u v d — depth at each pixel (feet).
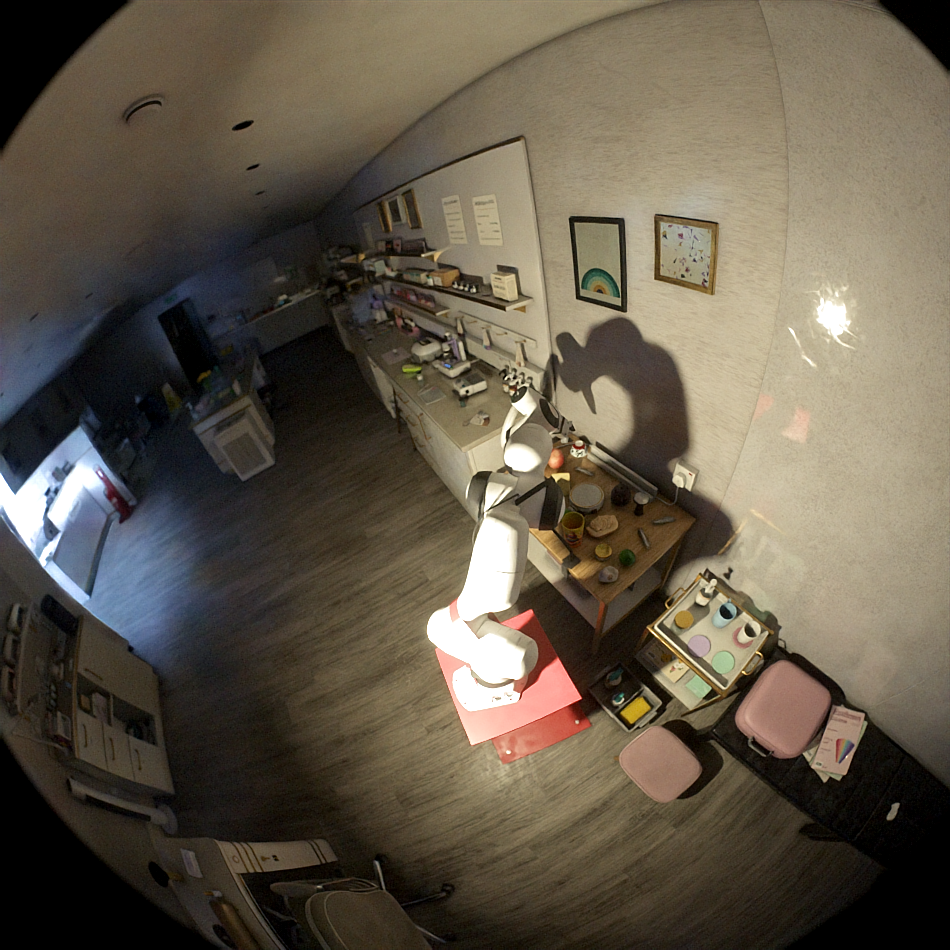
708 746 3.424
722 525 3.746
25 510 5.452
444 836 2.921
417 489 8.895
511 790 3.527
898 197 0.807
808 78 0.756
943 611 1.130
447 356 7.487
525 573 6.619
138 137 1.023
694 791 2.905
